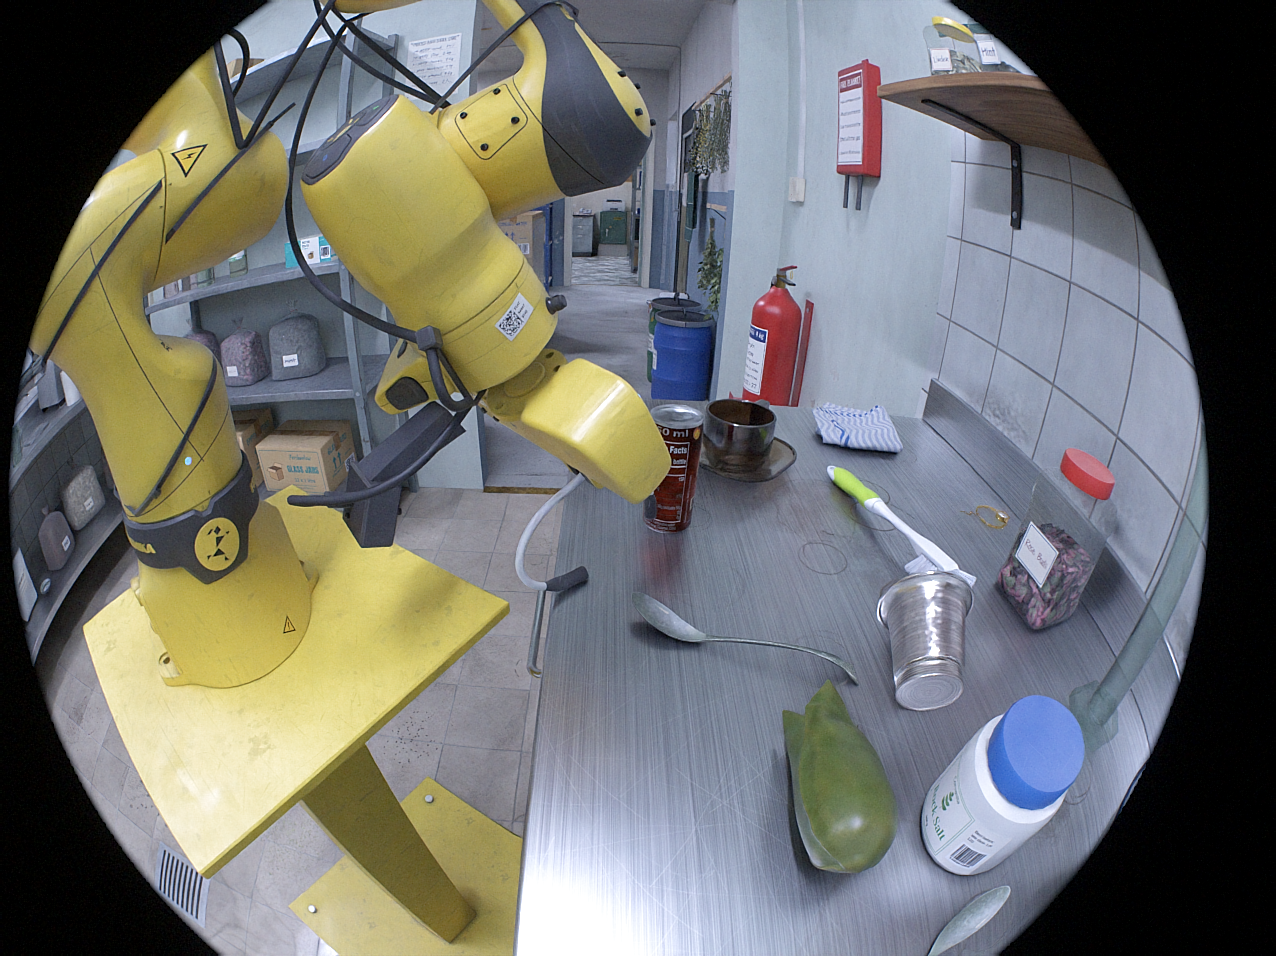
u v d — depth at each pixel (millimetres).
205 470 280
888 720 361
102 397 203
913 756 329
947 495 654
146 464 242
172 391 241
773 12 1252
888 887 241
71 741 811
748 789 321
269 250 1723
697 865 274
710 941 227
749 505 620
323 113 1443
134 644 332
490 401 375
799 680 402
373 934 759
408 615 411
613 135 261
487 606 425
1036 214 491
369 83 1400
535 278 312
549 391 339
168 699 296
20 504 1096
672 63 4521
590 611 468
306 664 356
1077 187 368
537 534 2034
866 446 745
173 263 224
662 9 2771
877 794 237
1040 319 544
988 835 207
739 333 1940
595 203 8820
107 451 230
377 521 317
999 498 653
